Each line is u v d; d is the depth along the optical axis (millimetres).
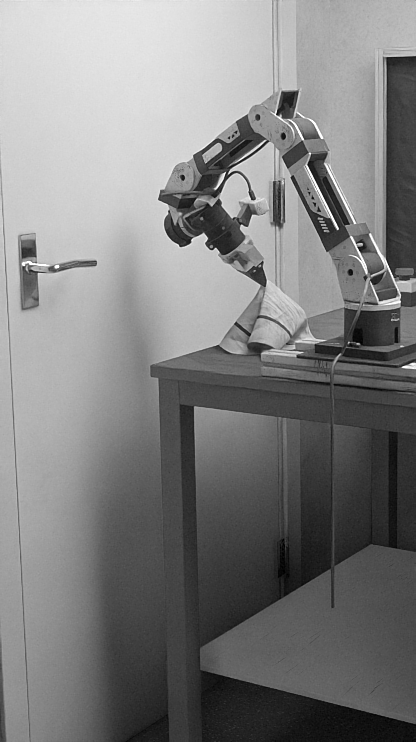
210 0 2841
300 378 2359
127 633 2808
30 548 2532
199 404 2483
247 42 2969
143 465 2799
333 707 2991
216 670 2629
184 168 2535
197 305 2906
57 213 2507
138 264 2722
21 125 2406
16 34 2374
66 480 2600
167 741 2854
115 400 2702
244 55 2965
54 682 2626
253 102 3011
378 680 2559
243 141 2516
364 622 2835
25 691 2536
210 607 3058
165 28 2723
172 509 2559
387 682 2550
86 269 2590
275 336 2575
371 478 3281
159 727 2917
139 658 2851
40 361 2506
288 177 3134
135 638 2832
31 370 2488
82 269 2581
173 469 2542
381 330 2309
